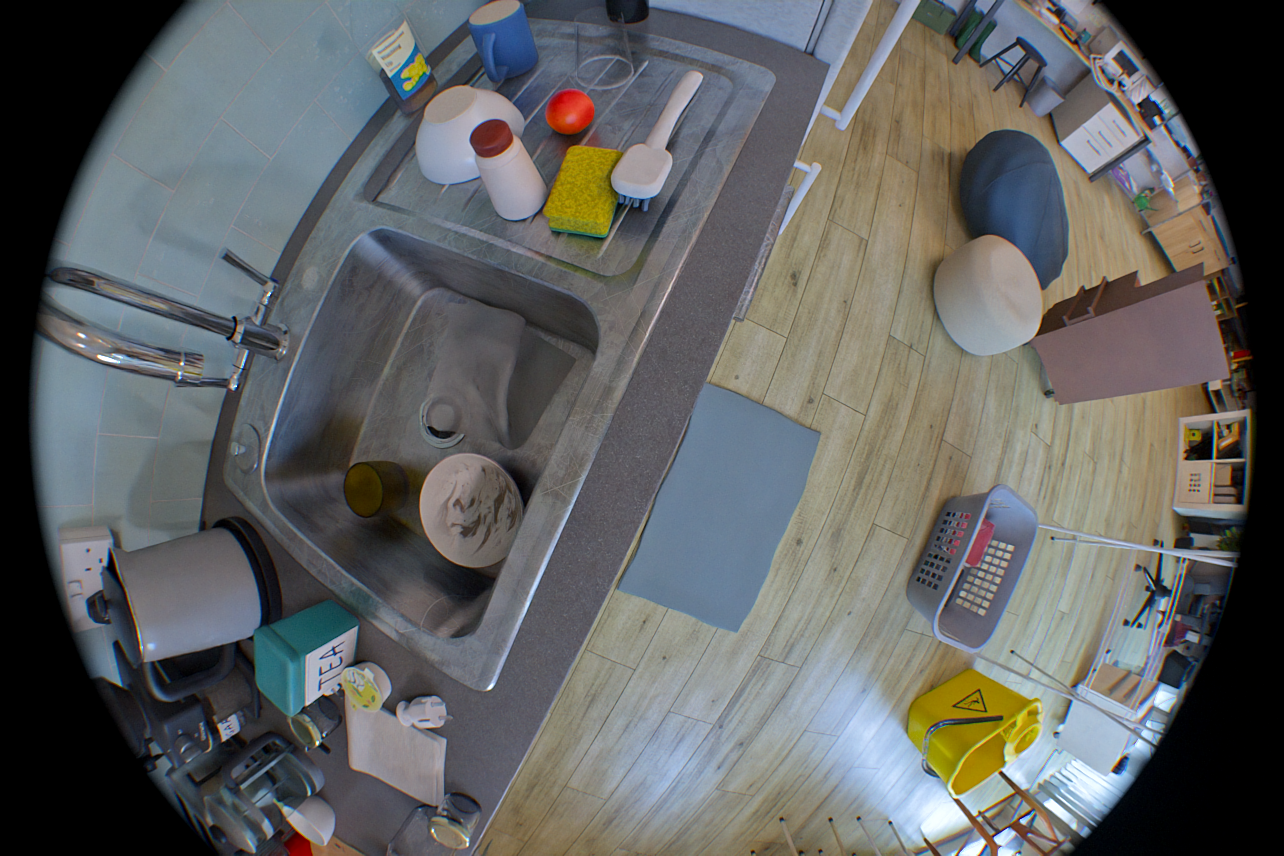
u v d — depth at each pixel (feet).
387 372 1.752
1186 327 1.372
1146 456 3.952
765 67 1.304
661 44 1.312
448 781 1.024
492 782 1.028
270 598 1.029
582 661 3.896
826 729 3.739
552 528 1.117
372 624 1.087
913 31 4.939
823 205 4.392
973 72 4.842
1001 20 3.735
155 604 0.522
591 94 1.301
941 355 4.191
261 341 1.050
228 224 0.899
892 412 4.129
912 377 4.167
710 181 1.224
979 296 3.302
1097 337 2.710
